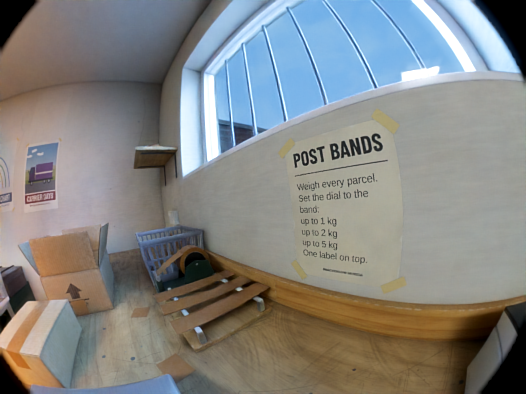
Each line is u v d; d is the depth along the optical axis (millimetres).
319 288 302
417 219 170
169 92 1041
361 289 240
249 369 184
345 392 104
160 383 107
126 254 878
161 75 1170
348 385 114
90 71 690
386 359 129
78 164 838
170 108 999
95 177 948
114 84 973
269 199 391
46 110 527
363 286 237
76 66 537
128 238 1114
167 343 234
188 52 748
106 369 115
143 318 304
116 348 179
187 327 242
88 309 255
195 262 490
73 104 727
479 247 83
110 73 852
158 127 1311
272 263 406
